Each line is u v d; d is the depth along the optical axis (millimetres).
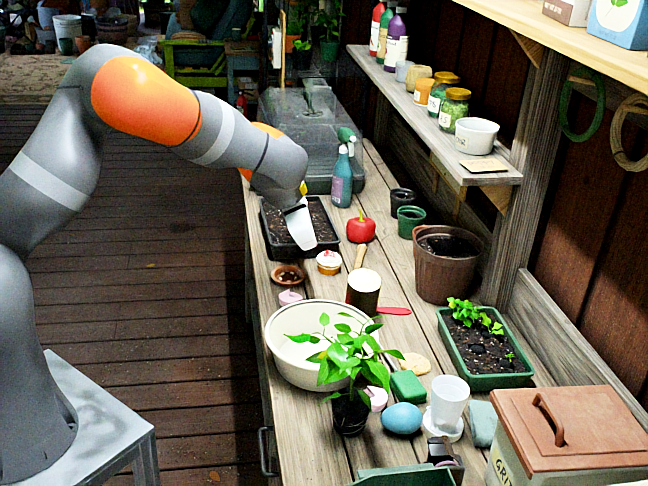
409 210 1882
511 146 1495
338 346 1076
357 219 1828
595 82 1098
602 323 1242
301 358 1361
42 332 2744
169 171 4307
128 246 3414
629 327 1161
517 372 1292
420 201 2088
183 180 4189
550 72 1246
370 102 2962
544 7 1105
